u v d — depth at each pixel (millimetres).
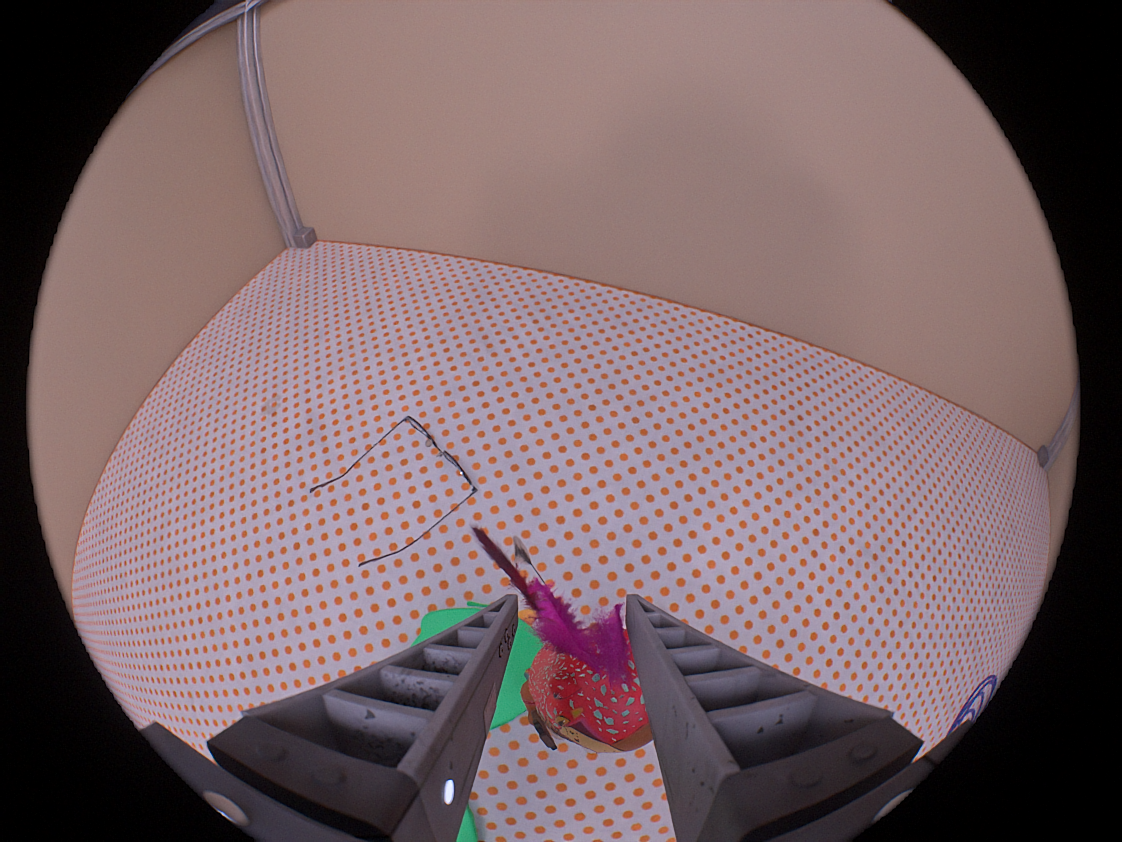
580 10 341
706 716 51
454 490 443
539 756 278
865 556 376
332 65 460
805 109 342
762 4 254
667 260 588
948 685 236
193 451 462
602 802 246
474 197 614
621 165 500
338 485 443
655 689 79
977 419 491
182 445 467
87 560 305
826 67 284
